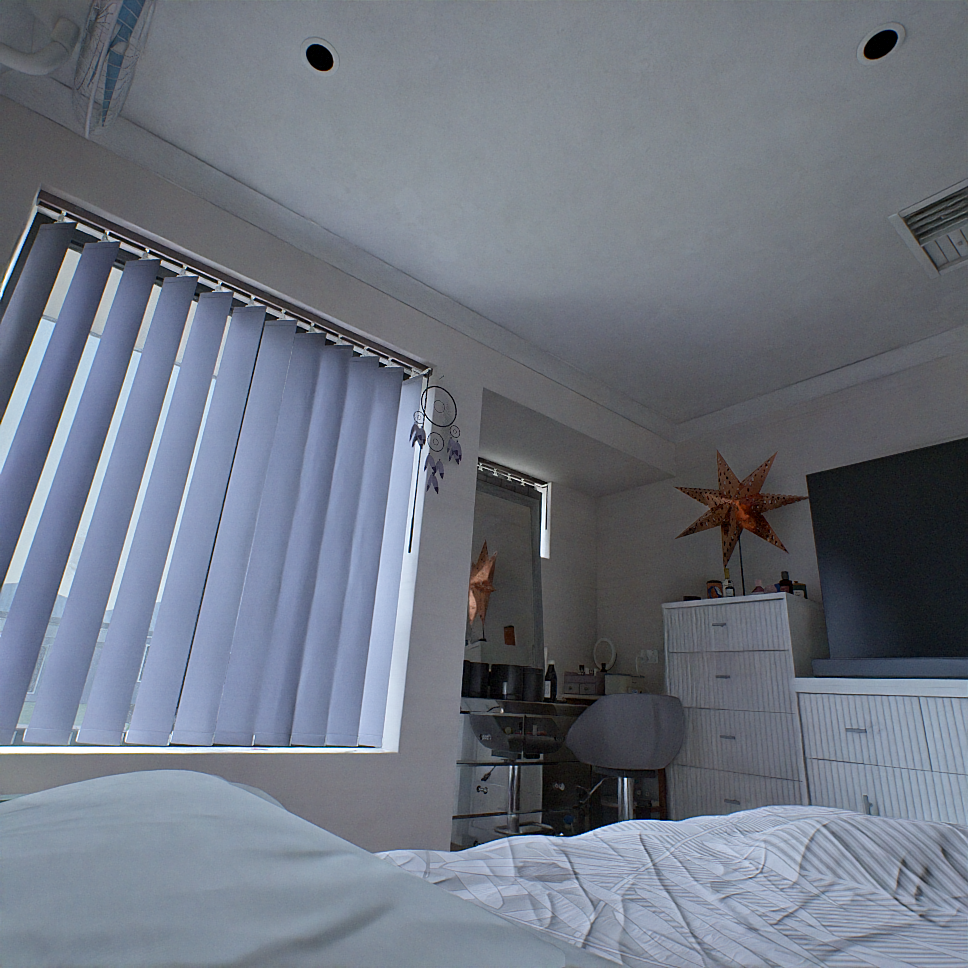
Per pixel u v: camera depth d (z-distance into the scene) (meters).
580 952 0.202
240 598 1.820
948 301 2.411
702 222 2.101
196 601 1.745
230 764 1.689
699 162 1.874
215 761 1.667
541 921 0.577
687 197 2.003
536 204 2.070
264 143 1.904
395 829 1.955
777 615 2.472
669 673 2.784
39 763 1.428
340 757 1.894
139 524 1.768
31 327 1.645
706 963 0.488
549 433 3.116
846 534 2.477
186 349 1.978
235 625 1.792
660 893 0.690
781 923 0.597
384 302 2.441
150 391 1.829
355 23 1.546
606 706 2.424
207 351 1.962
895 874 0.717
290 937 0.191
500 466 3.564
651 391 3.231
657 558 3.522
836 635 2.404
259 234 2.143
